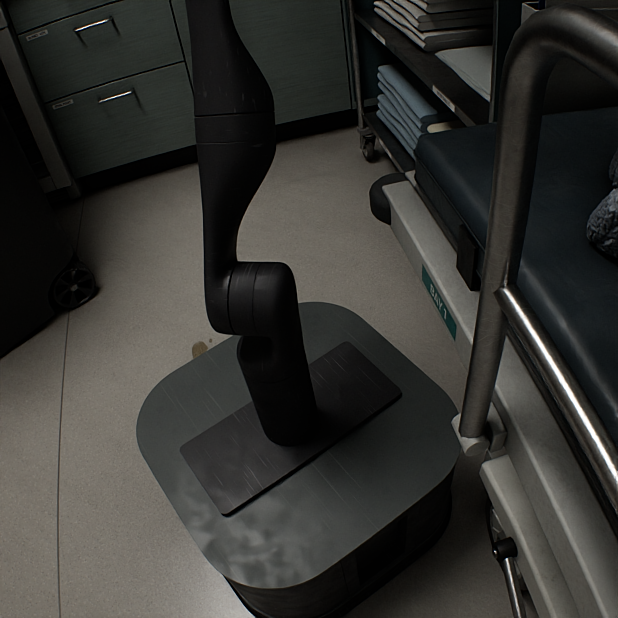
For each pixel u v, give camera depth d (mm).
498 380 506
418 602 960
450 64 1171
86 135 1833
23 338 1565
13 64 1546
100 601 1020
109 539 1115
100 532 1128
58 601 1022
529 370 509
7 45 1494
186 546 1091
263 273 658
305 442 877
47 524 1149
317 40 1784
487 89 1065
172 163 2069
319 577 758
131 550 1094
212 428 915
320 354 1004
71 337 1540
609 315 426
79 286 1602
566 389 297
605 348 405
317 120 2079
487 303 373
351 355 982
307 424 853
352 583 878
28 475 1242
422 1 1181
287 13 1690
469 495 1092
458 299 580
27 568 1077
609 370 391
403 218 680
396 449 859
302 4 1677
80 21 1538
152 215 1886
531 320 331
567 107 693
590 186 543
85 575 1061
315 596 816
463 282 595
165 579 1045
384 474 833
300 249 1661
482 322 389
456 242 602
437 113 1387
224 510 813
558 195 537
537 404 483
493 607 929
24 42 1529
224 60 550
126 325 1543
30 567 1078
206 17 535
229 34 541
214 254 647
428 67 1180
